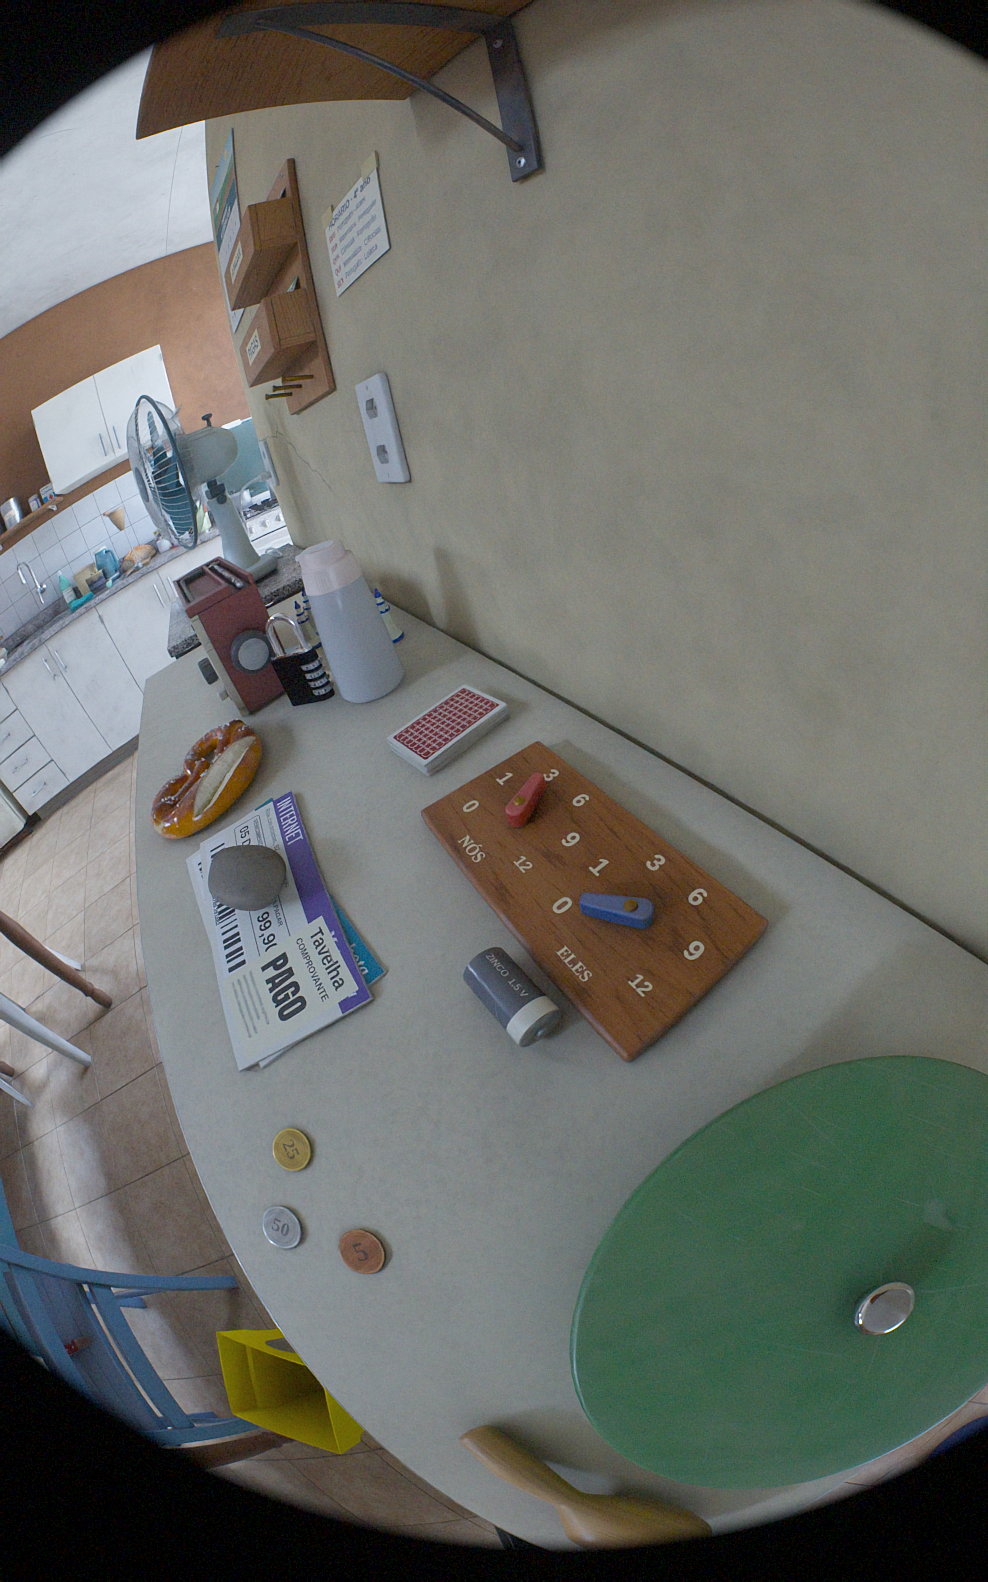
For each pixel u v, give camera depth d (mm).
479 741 392
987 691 150
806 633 213
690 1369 55
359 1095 193
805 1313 62
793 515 185
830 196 79
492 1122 182
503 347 248
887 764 209
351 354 386
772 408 162
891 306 98
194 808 340
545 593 368
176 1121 753
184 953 260
